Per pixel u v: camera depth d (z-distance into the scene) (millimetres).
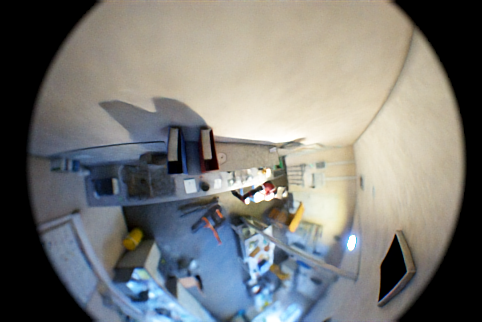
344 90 199
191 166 620
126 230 742
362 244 435
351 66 94
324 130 684
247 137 758
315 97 282
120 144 314
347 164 1859
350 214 1647
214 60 139
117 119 160
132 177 752
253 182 1718
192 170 620
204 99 270
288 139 942
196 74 165
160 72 117
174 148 368
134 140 360
